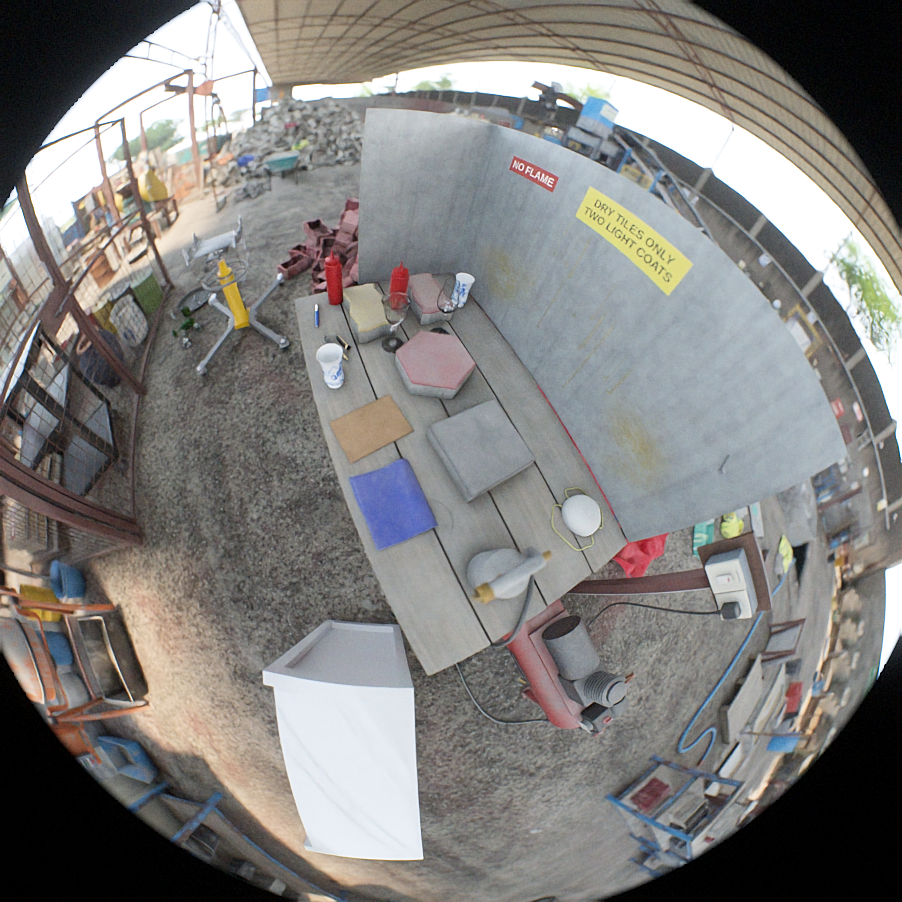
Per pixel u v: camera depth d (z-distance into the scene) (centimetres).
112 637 49.1
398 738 38.1
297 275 209.1
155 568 90.9
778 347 23.9
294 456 141.4
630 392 58.5
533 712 98.5
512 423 80.3
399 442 70.8
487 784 70.6
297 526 125.8
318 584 115.4
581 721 62.9
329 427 68.8
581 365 69.9
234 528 116.5
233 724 63.3
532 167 53.3
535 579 61.0
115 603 67.6
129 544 85.4
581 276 58.8
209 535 110.7
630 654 118.8
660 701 100.0
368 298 84.6
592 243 51.7
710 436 41.8
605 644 121.5
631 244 43.3
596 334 61.9
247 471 131.4
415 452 70.4
